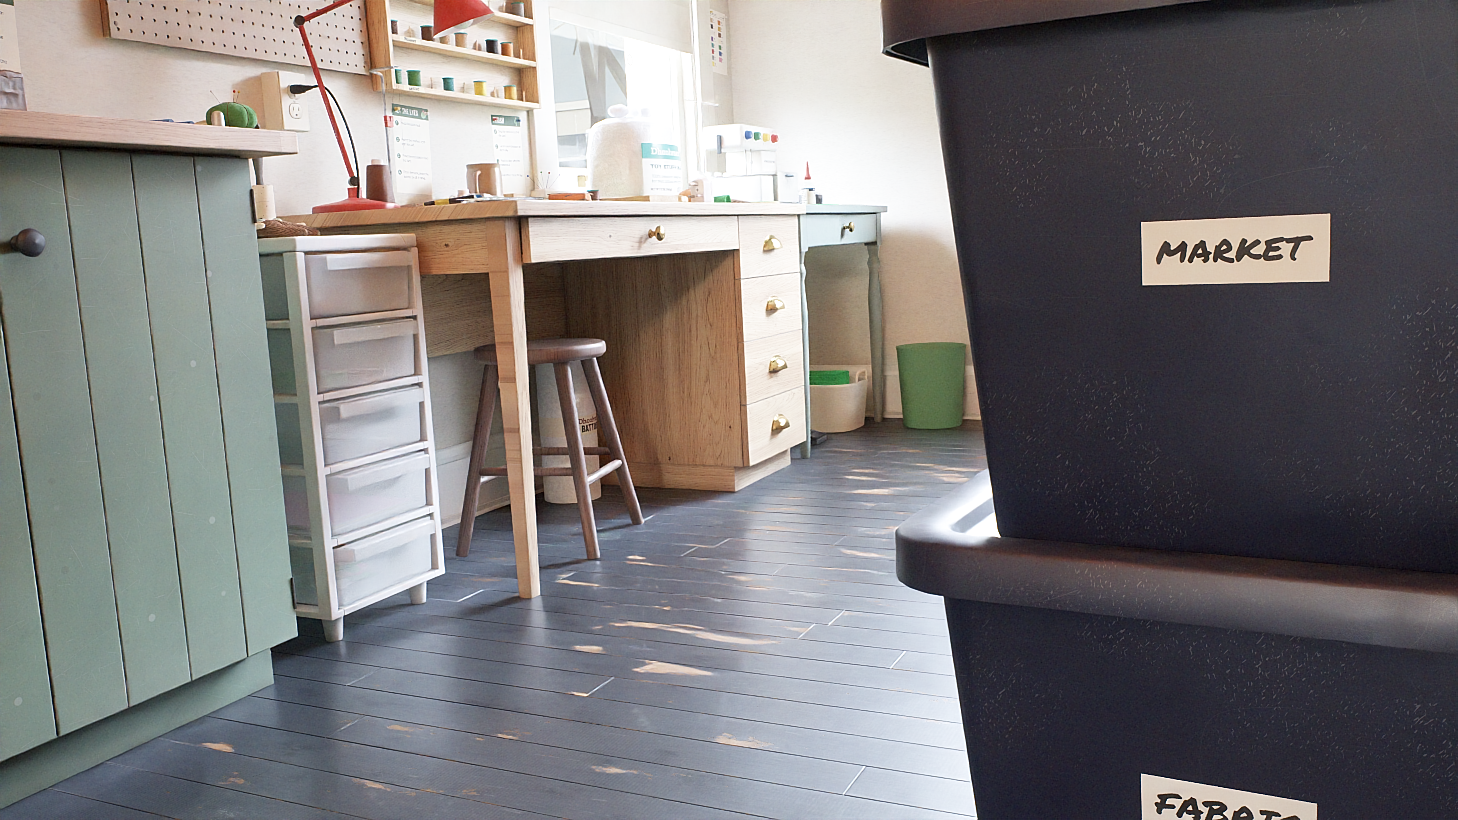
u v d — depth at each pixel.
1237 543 0.865
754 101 4.327
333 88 2.563
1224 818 0.874
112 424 1.545
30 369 1.444
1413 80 0.739
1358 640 0.763
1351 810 0.828
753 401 3.109
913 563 0.920
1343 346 0.797
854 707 1.672
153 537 1.604
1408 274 0.768
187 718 1.729
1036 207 0.872
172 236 1.623
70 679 1.498
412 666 1.923
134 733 1.650
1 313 1.413
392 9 2.715
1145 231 0.839
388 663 1.943
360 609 2.248
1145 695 0.879
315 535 2.006
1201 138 0.806
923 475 3.226
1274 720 0.838
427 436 2.234
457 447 2.951
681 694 1.751
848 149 4.202
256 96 2.375
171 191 1.620
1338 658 0.806
